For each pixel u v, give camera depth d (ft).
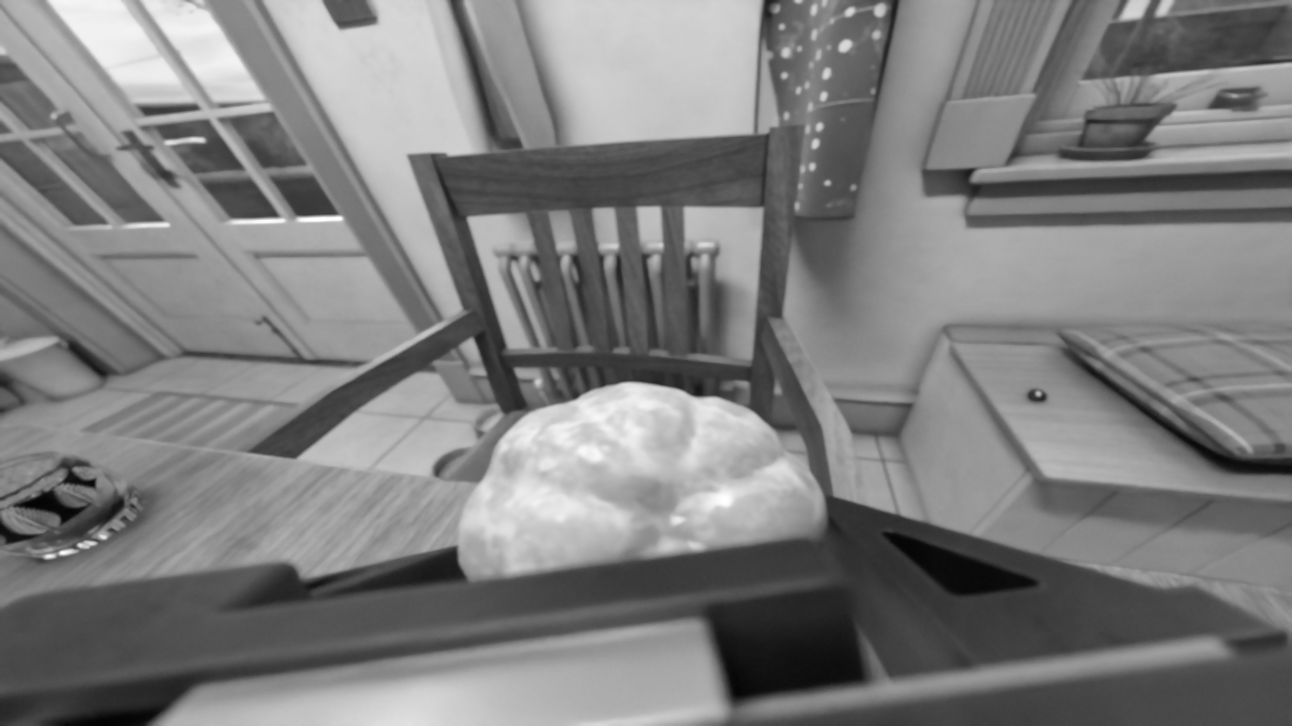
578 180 1.835
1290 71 2.128
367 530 0.854
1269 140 2.254
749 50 2.182
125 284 5.731
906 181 2.460
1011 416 2.201
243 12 2.480
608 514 0.213
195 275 5.341
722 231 2.898
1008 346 2.759
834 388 3.662
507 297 3.721
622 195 1.843
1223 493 1.724
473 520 0.232
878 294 2.996
